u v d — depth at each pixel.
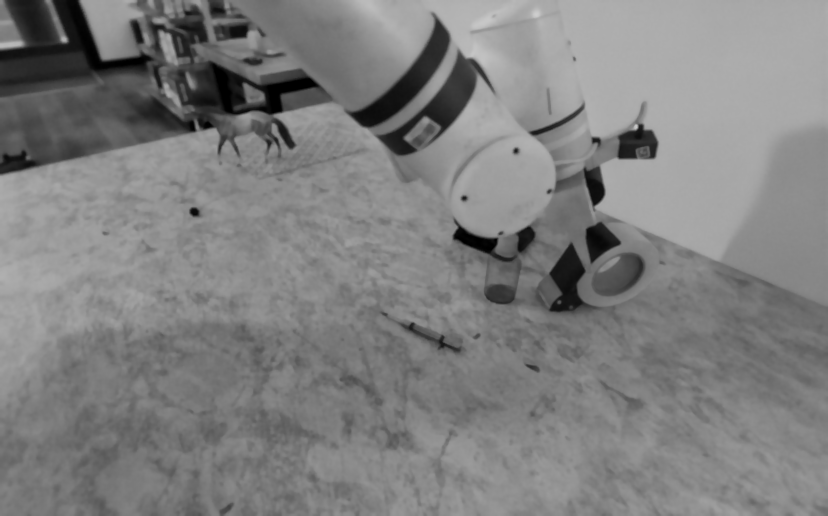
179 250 0.817
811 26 0.590
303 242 0.840
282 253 0.810
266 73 1.656
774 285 0.739
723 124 0.708
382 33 0.293
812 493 0.461
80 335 0.641
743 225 0.740
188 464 0.484
